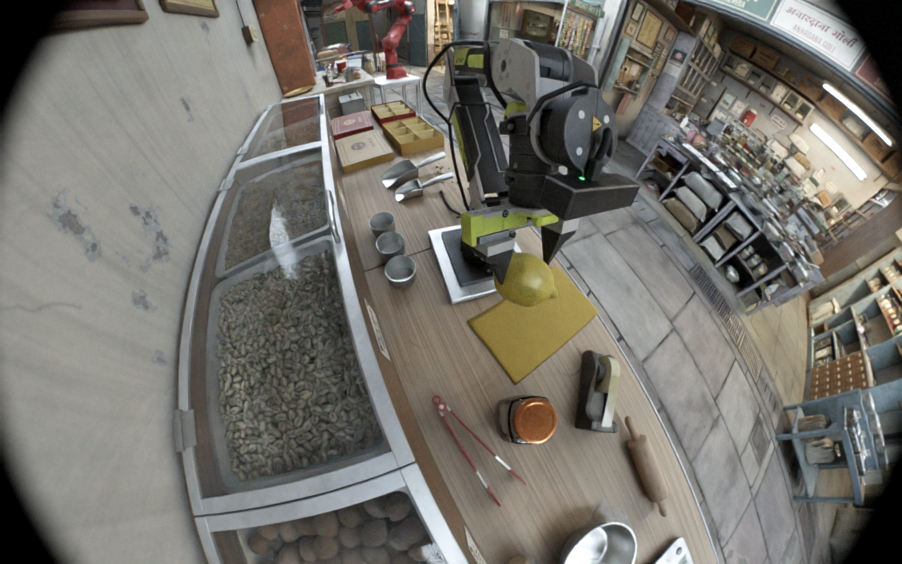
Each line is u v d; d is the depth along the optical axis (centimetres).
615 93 211.4
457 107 31.7
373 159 67.7
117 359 10.8
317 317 28.6
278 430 21.2
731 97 157.3
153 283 19.1
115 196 12.2
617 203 17.1
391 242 51.4
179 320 23.0
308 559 13.1
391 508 16.8
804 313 135.6
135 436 9.6
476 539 23.9
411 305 44.2
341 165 69.8
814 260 69.3
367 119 86.2
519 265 28.6
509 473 29.6
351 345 27.6
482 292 44.1
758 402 89.1
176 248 25.0
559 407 35.0
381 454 19.9
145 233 18.2
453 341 40.9
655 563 16.2
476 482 29.0
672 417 96.1
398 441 19.5
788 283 87.4
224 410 20.7
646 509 23.5
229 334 25.9
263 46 74.4
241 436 19.5
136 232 16.4
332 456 20.7
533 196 22.1
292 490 14.6
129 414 10.0
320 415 22.5
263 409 21.0
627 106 223.4
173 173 24.5
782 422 73.2
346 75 106.9
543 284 28.5
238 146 51.9
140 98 12.9
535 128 15.4
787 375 94.5
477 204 34.0
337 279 32.6
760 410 85.5
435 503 16.6
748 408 88.7
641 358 116.8
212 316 26.2
